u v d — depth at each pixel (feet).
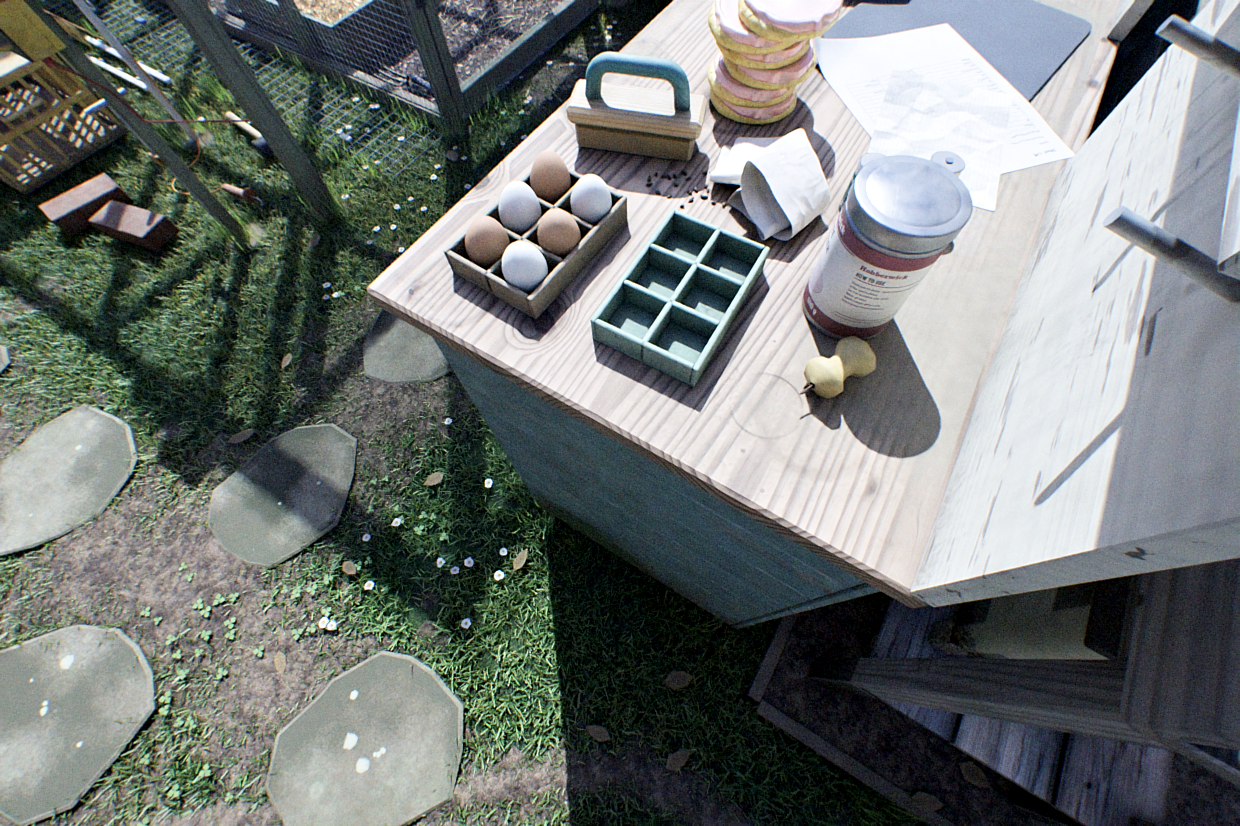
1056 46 2.204
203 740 3.466
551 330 1.557
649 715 3.583
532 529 4.159
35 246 5.424
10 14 3.292
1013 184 1.849
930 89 2.064
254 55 6.803
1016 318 1.505
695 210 1.783
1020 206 1.801
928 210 1.180
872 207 1.189
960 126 1.980
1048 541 0.842
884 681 2.549
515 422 2.235
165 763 3.419
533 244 1.578
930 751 3.460
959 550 1.105
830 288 1.416
